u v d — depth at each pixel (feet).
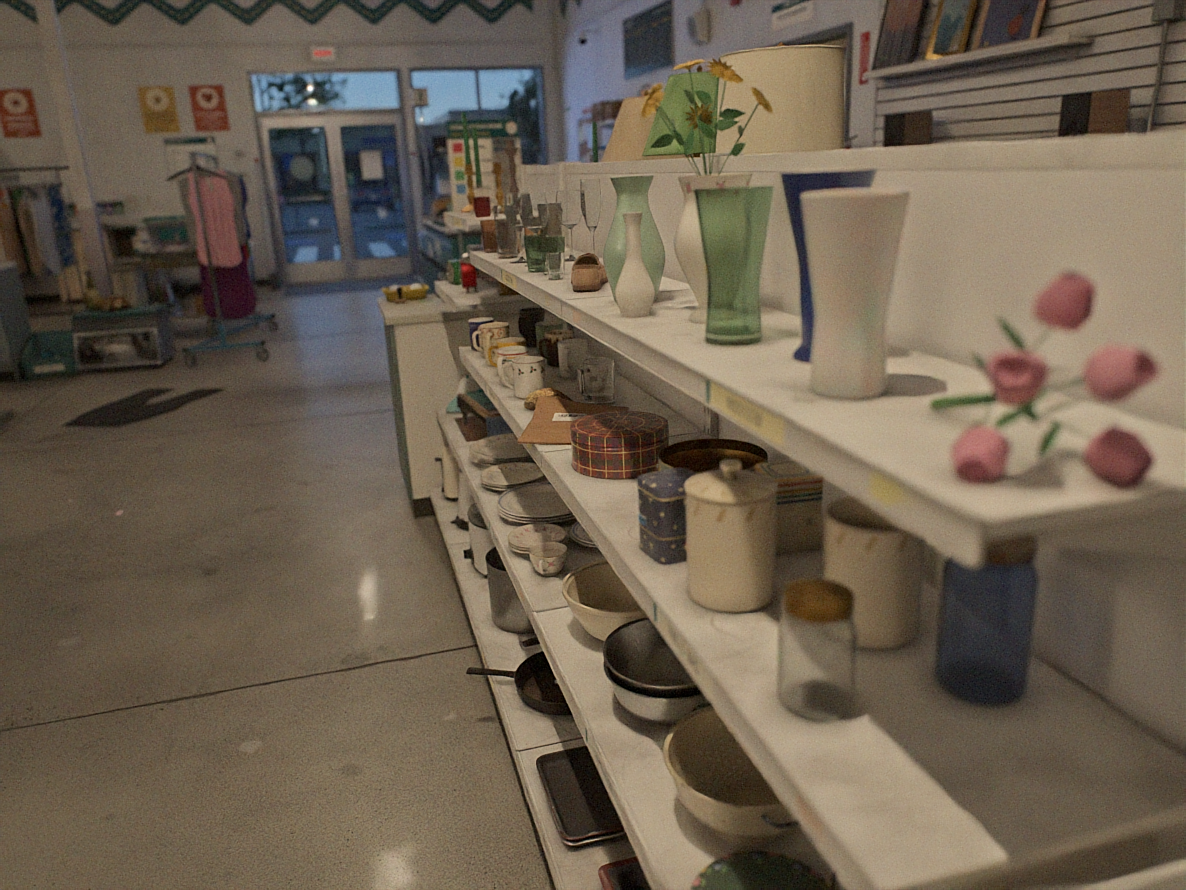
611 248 5.309
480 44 40.045
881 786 2.685
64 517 13.070
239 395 20.008
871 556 3.298
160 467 15.176
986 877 2.394
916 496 2.273
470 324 9.336
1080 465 2.373
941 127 16.137
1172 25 11.582
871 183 3.430
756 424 3.129
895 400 3.070
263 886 6.079
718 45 24.682
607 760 4.694
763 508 3.624
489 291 10.168
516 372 7.299
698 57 26.057
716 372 3.591
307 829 6.592
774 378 3.451
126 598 10.414
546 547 6.981
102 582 10.865
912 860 2.400
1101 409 2.860
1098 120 11.991
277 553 11.474
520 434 6.634
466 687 8.309
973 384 3.231
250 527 12.374
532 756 6.509
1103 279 2.928
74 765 7.444
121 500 13.669
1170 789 2.618
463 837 6.442
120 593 10.549
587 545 7.205
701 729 4.454
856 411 2.961
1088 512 2.129
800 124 5.958
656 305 5.332
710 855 4.022
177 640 9.404
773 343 4.097
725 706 3.217
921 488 2.238
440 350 11.847
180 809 6.863
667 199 6.623
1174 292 2.684
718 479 3.744
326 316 30.749
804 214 3.024
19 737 7.860
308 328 28.472
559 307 5.783
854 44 18.508
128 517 12.955
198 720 7.989
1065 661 3.304
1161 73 11.733
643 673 5.244
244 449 15.974
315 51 38.174
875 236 2.895
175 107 37.456
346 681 8.498
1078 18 12.979
